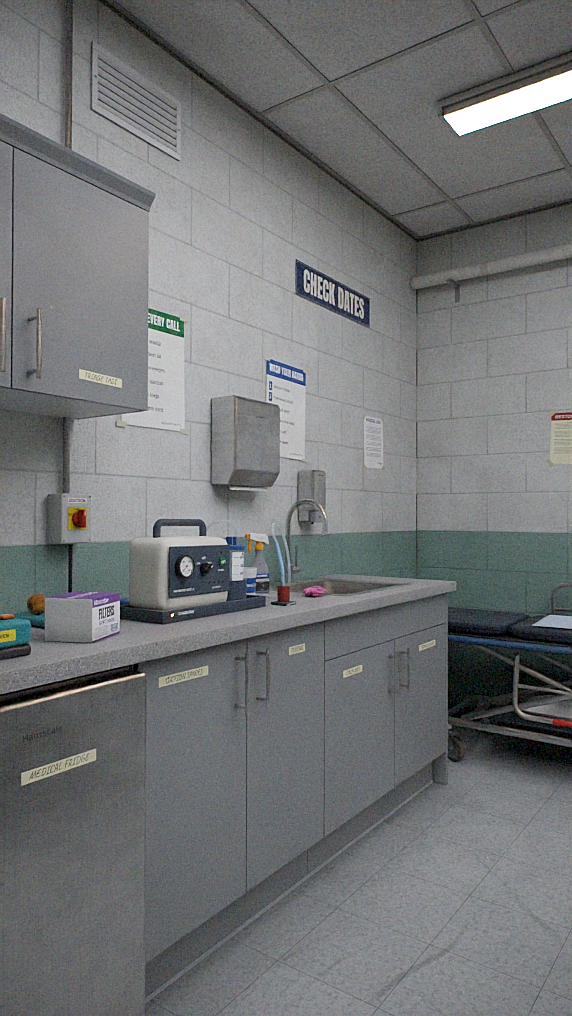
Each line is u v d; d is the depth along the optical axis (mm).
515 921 2028
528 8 2293
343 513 3486
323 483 3155
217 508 2705
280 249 3052
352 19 2347
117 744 1483
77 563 2163
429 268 4160
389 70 2615
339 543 3453
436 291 4132
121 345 1885
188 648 1663
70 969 1383
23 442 2010
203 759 1763
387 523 3879
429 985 1751
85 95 2194
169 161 2496
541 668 3752
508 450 3870
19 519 1999
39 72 2059
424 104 2830
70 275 1750
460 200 3691
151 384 2416
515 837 2557
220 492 2720
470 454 4000
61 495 2028
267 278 2974
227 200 2759
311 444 3249
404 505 4055
